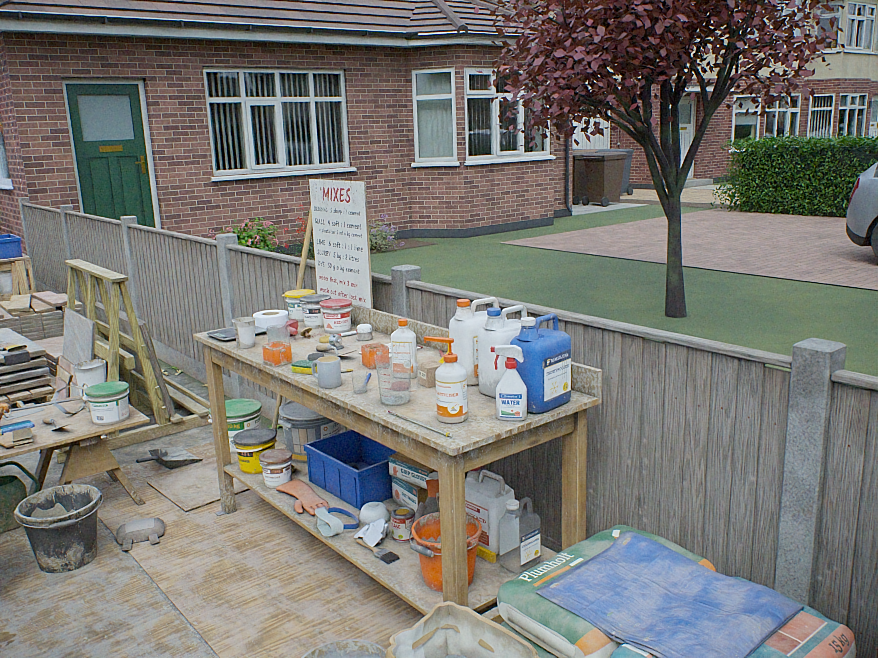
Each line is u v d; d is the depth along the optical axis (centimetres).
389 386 271.0
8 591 311.5
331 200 358.8
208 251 517.3
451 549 230.0
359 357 307.1
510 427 230.0
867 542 208.9
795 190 1381.6
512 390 232.5
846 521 212.1
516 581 219.2
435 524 270.3
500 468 322.1
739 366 229.3
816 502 215.7
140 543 344.7
